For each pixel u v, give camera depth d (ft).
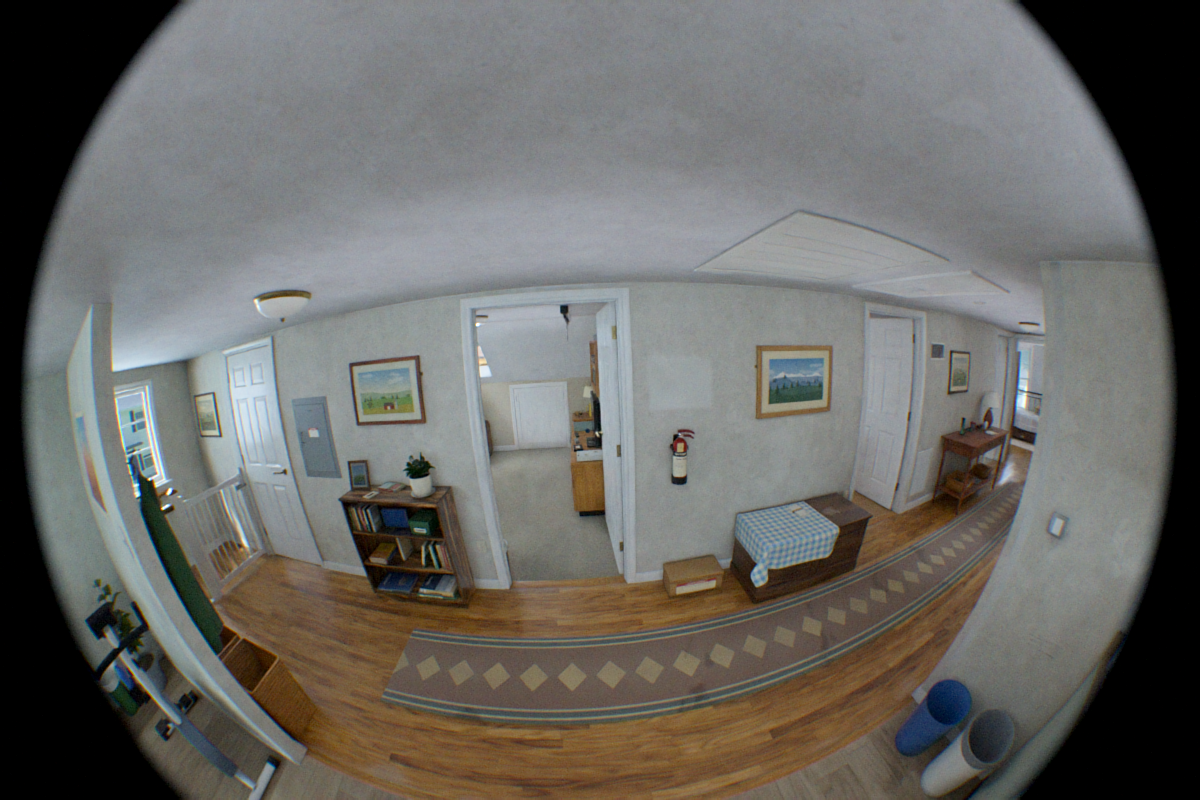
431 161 1.478
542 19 0.616
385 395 6.385
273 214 1.344
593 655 5.331
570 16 0.614
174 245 0.849
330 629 4.881
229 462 6.275
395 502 5.870
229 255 1.520
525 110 1.178
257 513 6.592
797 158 1.489
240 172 0.767
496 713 3.851
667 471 7.144
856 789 1.332
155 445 3.939
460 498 6.934
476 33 0.629
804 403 7.084
